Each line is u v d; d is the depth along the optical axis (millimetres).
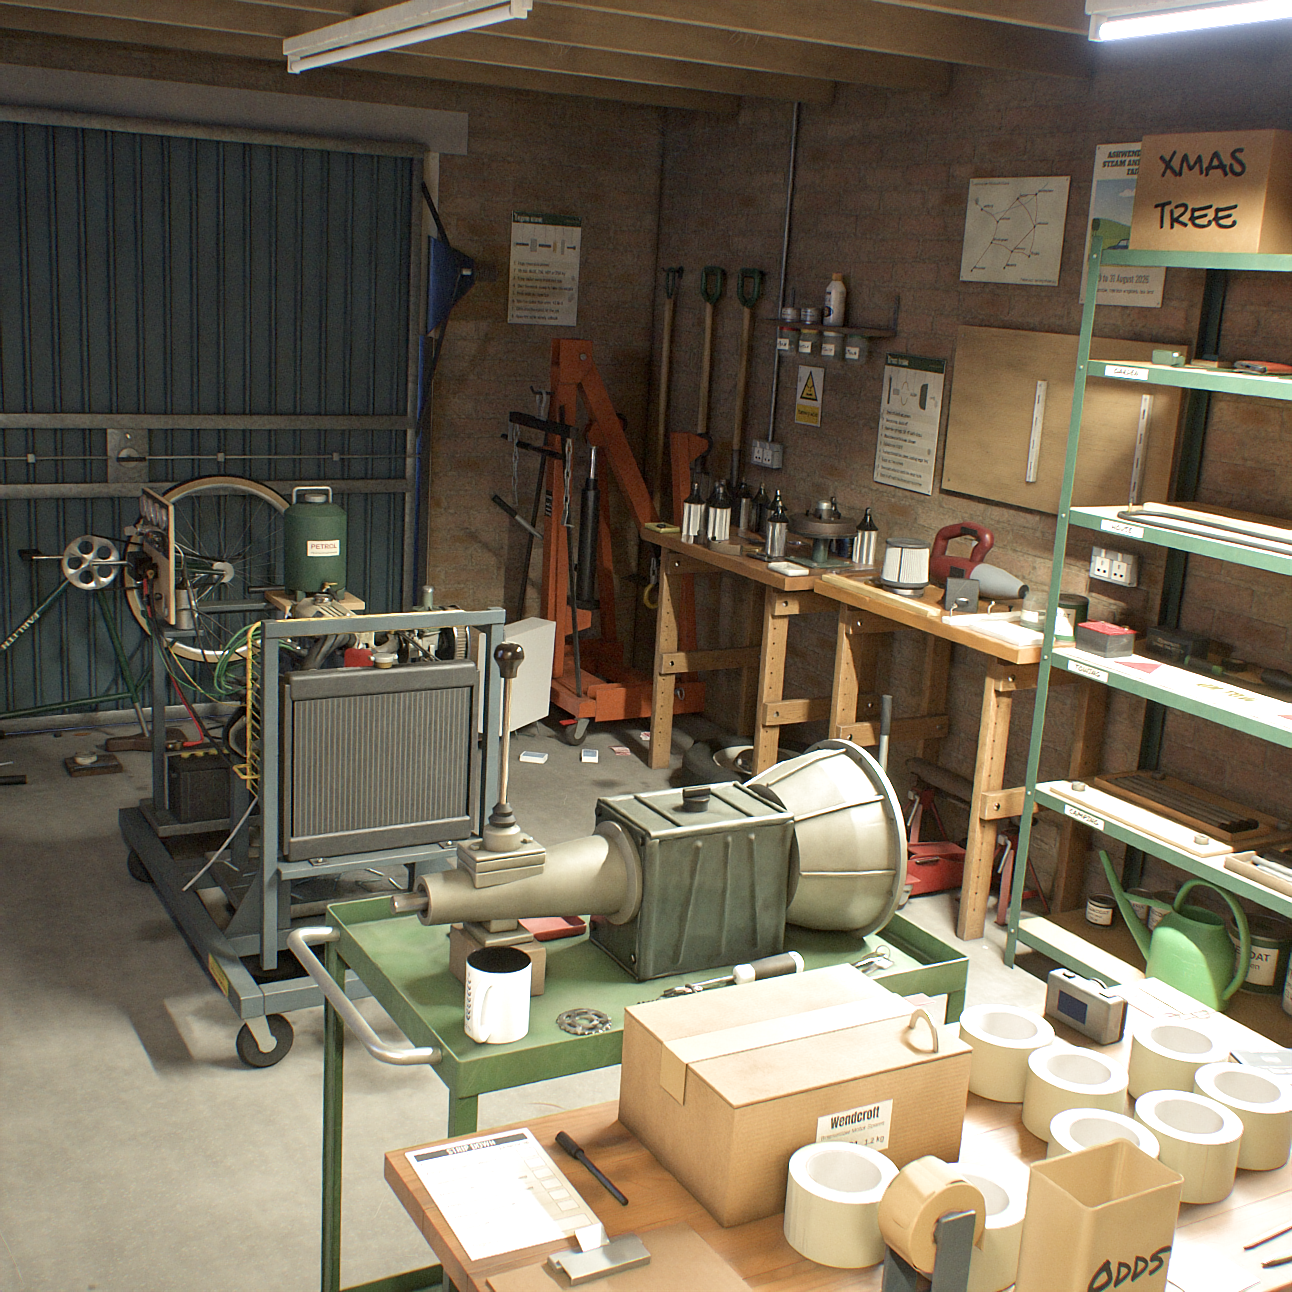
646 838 2131
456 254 5711
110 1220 2877
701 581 6274
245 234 5588
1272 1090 1895
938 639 4897
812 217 5470
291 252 5689
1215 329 3985
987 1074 1963
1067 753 4559
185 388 5621
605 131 6180
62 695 5662
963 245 4795
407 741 3499
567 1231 1648
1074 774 4396
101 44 5243
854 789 2286
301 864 3424
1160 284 4139
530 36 4142
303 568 4265
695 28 4363
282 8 4400
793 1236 1642
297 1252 2818
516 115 5990
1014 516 4686
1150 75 4133
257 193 5583
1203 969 3691
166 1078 3374
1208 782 4116
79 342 5414
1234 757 4036
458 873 2079
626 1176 1755
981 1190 1661
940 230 4893
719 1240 1650
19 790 5045
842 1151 1691
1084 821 3906
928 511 5029
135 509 5636
